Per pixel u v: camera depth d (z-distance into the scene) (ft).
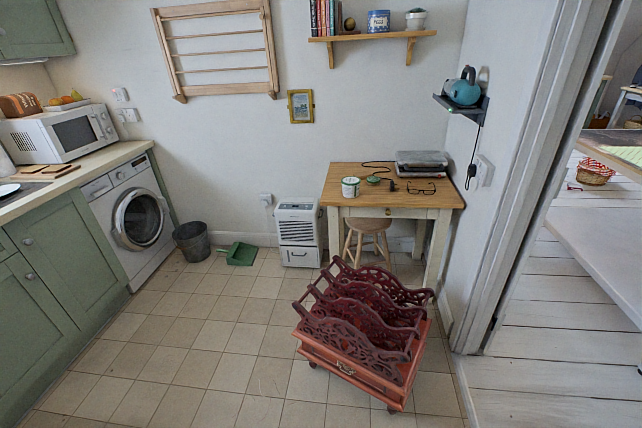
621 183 9.750
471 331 4.490
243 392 4.500
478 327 4.473
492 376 4.491
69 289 4.840
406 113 5.556
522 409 4.060
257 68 5.365
